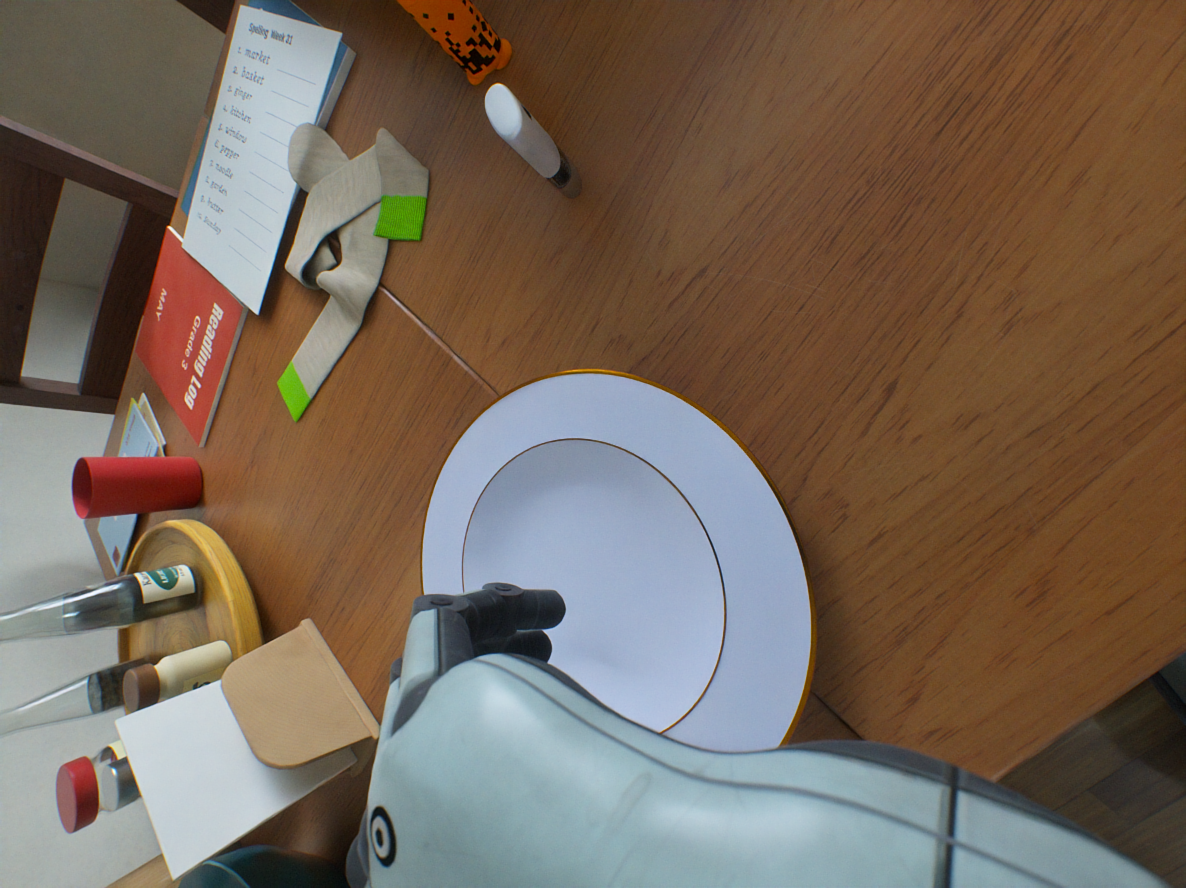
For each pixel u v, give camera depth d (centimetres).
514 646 15.5
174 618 52.3
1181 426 17.1
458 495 32.1
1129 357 17.8
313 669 40.3
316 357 43.5
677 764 6.2
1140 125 17.6
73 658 67.9
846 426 22.4
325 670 40.8
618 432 26.1
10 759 56.8
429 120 36.6
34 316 117.9
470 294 34.4
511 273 32.5
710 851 5.1
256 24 47.8
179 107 129.2
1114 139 18.0
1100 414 18.2
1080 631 18.4
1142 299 17.6
